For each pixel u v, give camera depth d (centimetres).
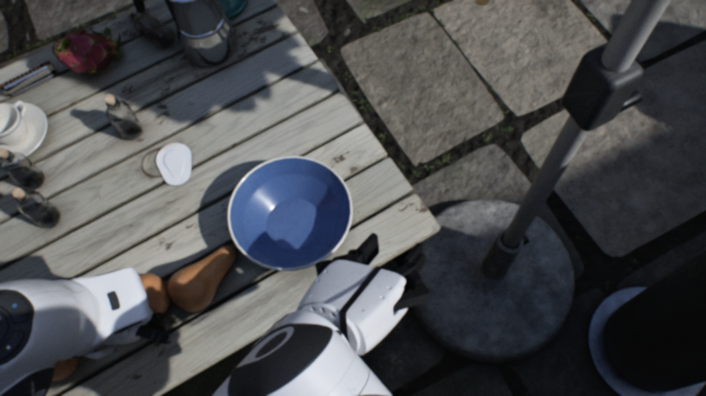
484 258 156.6
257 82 106.9
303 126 102.7
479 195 174.7
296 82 106.6
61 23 208.1
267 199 95.4
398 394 152.6
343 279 67.6
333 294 65.4
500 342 150.9
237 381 48.6
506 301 154.2
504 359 152.0
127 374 86.4
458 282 156.9
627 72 76.3
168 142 102.4
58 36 205.8
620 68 75.5
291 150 100.9
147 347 87.9
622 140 180.7
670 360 125.2
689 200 171.7
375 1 206.8
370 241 75.4
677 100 185.8
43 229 96.5
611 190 173.9
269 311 89.5
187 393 154.5
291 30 111.5
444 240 162.5
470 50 196.5
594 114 81.7
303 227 94.3
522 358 153.9
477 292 155.4
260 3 114.5
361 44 199.2
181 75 108.2
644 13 66.7
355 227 94.7
